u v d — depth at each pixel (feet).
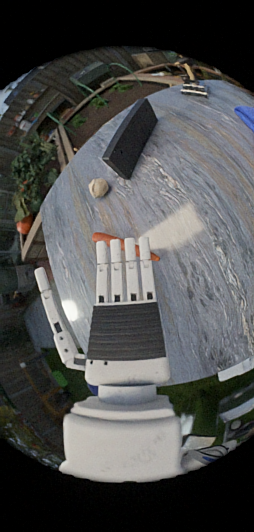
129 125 0.555
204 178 0.611
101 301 0.489
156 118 0.657
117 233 0.953
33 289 7.454
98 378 0.262
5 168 5.426
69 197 1.258
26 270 6.638
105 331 0.360
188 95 0.440
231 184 0.520
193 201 0.669
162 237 0.787
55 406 6.345
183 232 0.718
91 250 1.093
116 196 0.945
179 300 0.746
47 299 0.429
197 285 0.688
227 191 0.544
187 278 0.719
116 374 0.270
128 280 0.511
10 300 6.580
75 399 6.568
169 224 0.759
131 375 0.265
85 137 2.181
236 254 0.555
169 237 0.765
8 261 10.356
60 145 2.377
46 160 1.716
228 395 1.703
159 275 0.808
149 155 0.782
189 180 0.664
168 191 0.744
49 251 1.491
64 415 5.957
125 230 0.918
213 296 0.636
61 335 0.363
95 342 0.339
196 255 0.686
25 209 2.568
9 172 6.066
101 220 1.027
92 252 1.087
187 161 0.649
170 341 0.774
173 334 0.764
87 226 1.111
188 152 0.632
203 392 2.167
